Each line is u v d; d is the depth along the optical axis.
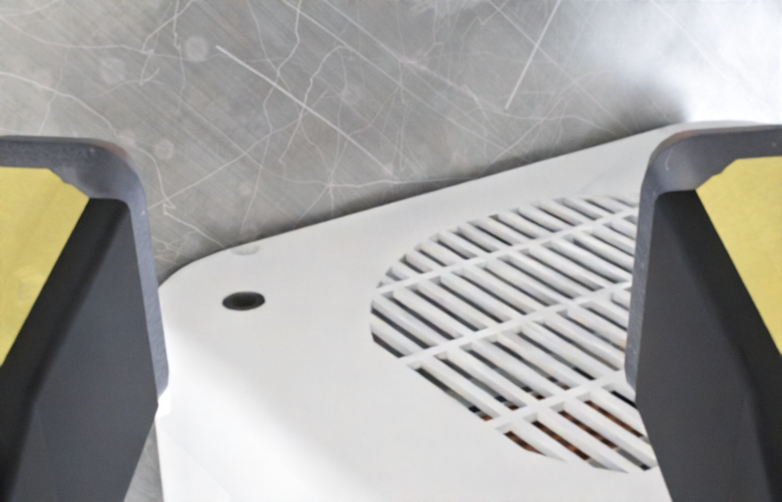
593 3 0.468
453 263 0.403
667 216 0.093
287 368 0.350
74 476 0.086
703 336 0.086
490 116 0.460
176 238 0.410
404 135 0.443
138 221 0.099
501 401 0.389
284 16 0.405
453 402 0.333
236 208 0.418
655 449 0.100
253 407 0.337
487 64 0.452
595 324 0.367
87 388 0.088
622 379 0.341
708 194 0.094
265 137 0.415
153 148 0.396
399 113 0.439
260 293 0.388
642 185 0.098
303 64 0.414
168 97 0.393
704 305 0.085
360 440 0.319
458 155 0.458
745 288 0.086
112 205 0.095
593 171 0.461
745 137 0.096
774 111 0.537
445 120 0.450
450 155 0.456
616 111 0.491
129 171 0.097
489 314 0.487
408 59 0.434
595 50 0.476
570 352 0.353
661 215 0.094
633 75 0.489
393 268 0.401
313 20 0.411
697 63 0.505
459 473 0.306
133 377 0.098
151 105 0.391
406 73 0.436
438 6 0.434
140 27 0.381
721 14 0.503
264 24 0.402
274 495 0.332
